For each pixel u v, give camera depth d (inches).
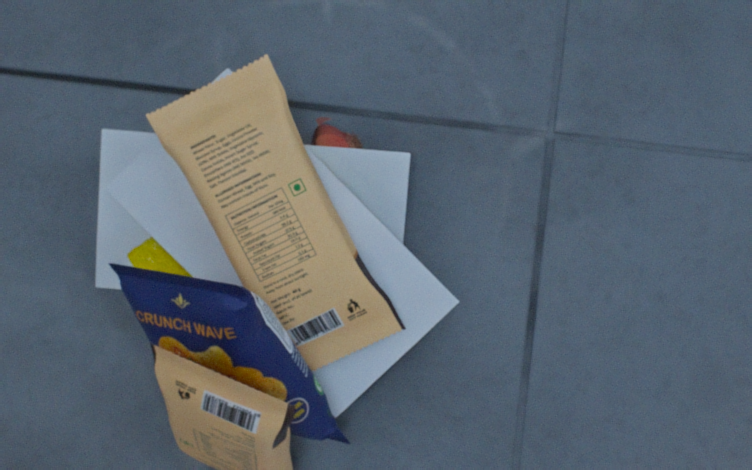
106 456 28.15
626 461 27.69
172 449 28.13
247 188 25.53
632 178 29.30
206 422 23.01
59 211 29.63
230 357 23.62
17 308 29.08
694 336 28.32
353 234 26.68
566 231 29.05
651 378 28.12
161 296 24.19
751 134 29.44
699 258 28.76
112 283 29.03
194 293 23.56
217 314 23.15
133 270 24.51
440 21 30.46
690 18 30.23
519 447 27.88
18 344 28.87
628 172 29.34
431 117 29.87
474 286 28.79
